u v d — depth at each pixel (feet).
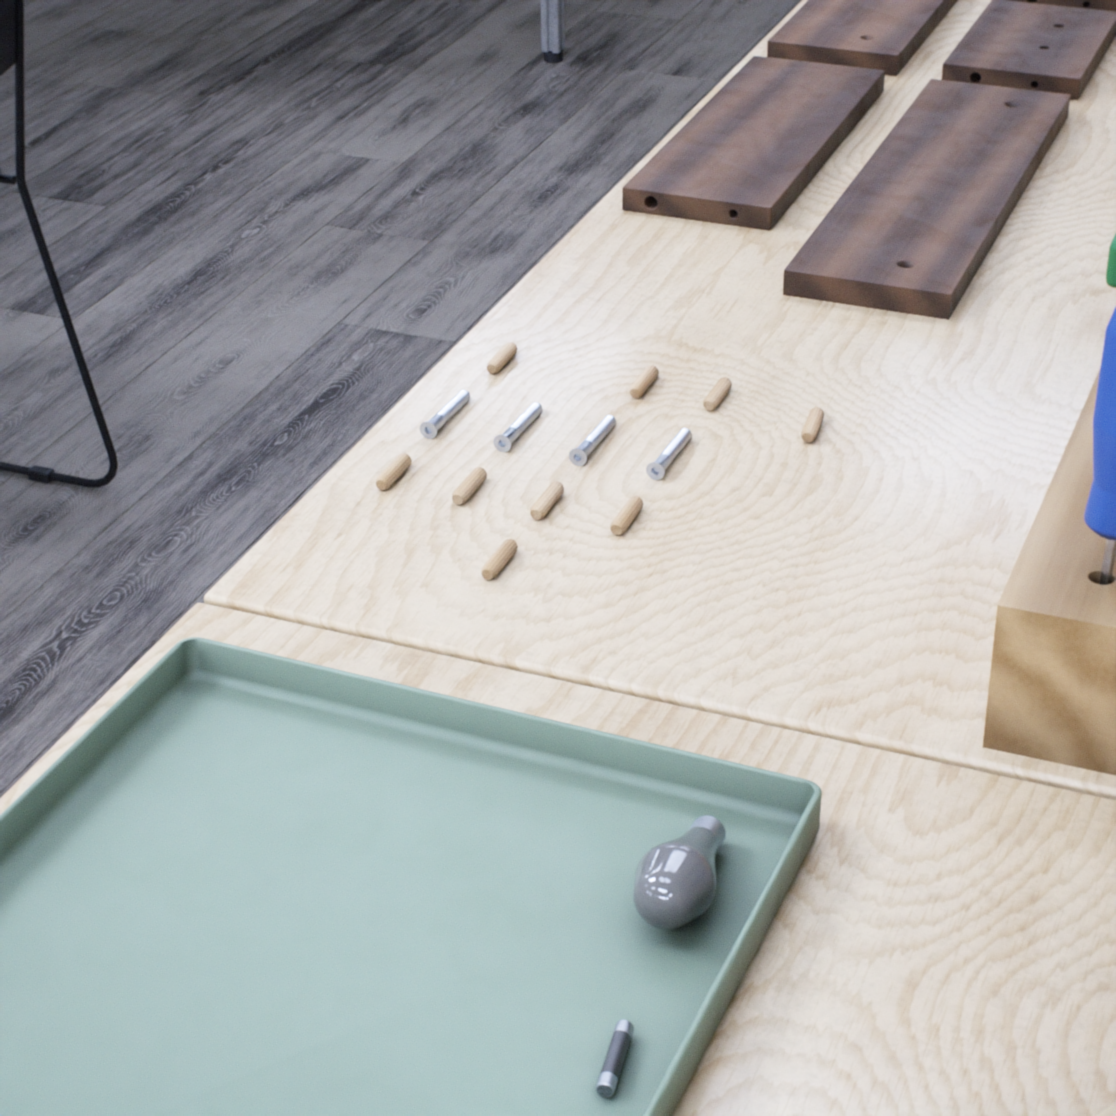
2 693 8.176
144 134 13.173
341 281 11.310
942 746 3.041
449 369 4.057
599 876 2.797
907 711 3.113
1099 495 2.889
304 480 9.528
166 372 10.441
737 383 3.994
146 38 14.724
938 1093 2.481
